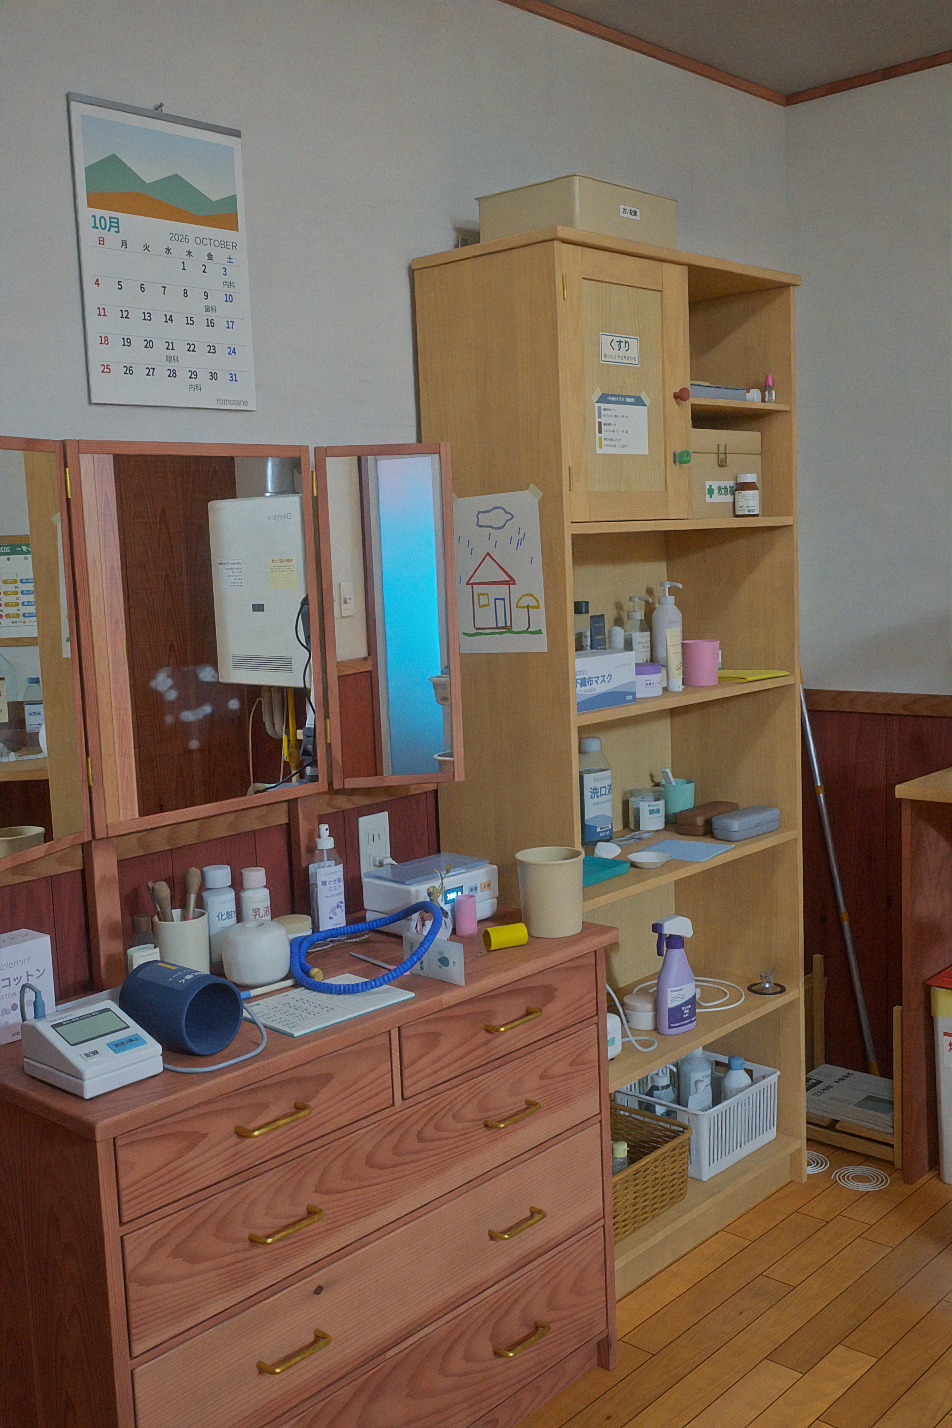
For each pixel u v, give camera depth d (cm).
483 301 238.9
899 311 325.2
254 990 202.1
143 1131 166.6
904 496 329.6
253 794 222.5
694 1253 276.3
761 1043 306.3
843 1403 227.2
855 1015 353.5
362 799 246.7
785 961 299.8
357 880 248.2
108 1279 164.1
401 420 251.2
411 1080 199.4
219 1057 178.6
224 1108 175.2
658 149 302.6
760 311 285.7
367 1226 194.5
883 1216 287.9
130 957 200.9
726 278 269.8
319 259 235.5
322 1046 183.7
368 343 244.5
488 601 246.0
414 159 250.2
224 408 221.6
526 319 233.1
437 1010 199.4
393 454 229.1
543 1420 226.1
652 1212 268.8
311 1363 188.2
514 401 236.9
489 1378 215.4
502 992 212.8
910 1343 243.0
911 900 293.1
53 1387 175.9
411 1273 201.5
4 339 195.1
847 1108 318.6
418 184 251.3
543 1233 223.2
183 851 220.7
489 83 263.2
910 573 330.9
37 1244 174.3
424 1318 204.0
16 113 194.6
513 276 233.9
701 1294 261.4
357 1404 194.9
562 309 229.6
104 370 205.6
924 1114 303.2
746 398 281.1
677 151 307.7
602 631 268.5
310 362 235.2
